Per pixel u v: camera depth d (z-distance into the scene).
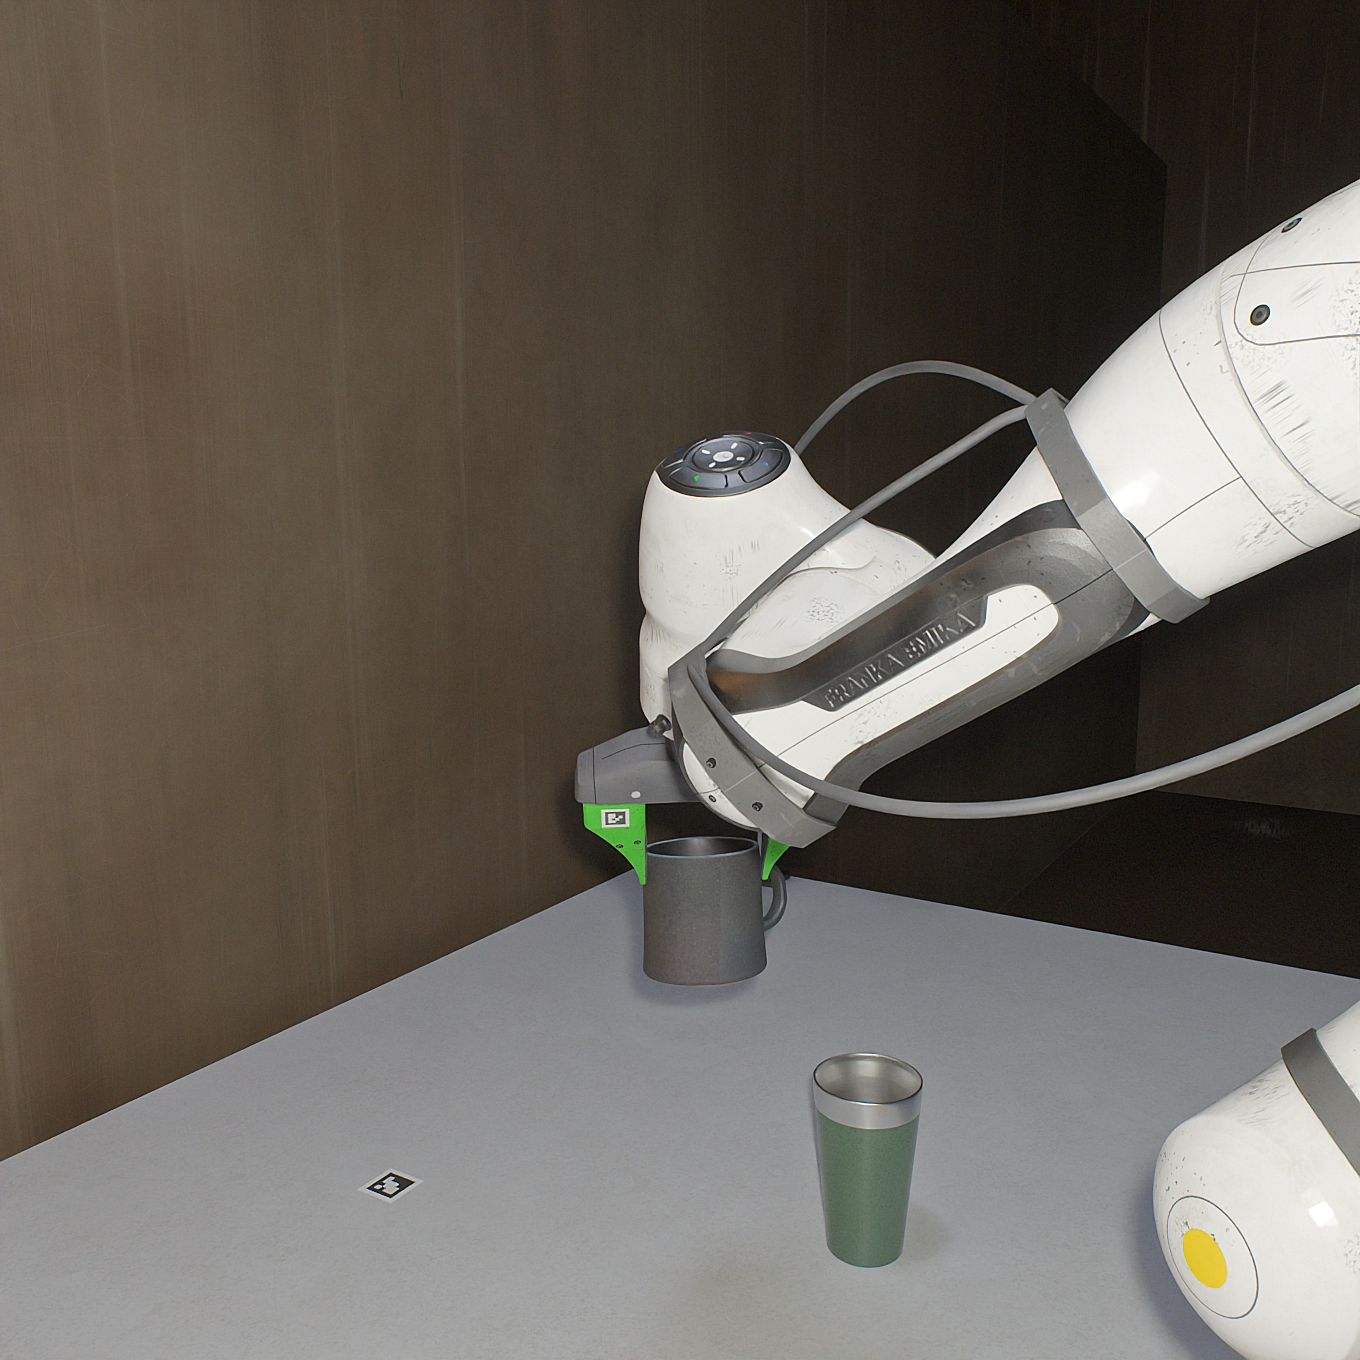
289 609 1.472
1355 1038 0.467
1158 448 0.437
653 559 0.650
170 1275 1.000
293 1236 1.051
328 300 1.484
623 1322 0.941
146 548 1.306
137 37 1.252
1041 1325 0.935
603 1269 1.005
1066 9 5.218
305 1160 1.170
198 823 1.388
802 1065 1.355
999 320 3.509
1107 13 5.135
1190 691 5.324
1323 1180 0.437
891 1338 0.921
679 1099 1.282
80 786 1.265
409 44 1.560
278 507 1.446
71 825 1.260
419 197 1.595
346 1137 1.211
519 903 1.885
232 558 1.398
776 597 0.617
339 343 1.504
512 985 1.577
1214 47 4.942
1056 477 0.453
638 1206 1.092
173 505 1.329
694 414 2.192
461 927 1.777
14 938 1.219
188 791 1.374
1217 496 0.433
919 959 1.655
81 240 1.220
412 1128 1.227
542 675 1.888
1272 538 0.441
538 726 1.889
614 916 1.828
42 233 1.187
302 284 1.450
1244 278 0.420
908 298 2.952
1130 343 0.465
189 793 1.375
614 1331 0.931
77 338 1.224
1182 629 5.307
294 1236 1.051
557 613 1.907
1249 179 4.939
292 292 1.439
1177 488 0.437
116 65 1.236
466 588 1.729
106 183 1.237
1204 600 0.473
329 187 1.472
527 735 1.869
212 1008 1.424
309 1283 0.989
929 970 1.618
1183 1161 0.477
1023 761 4.047
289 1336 0.928
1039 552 0.451
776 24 2.326
